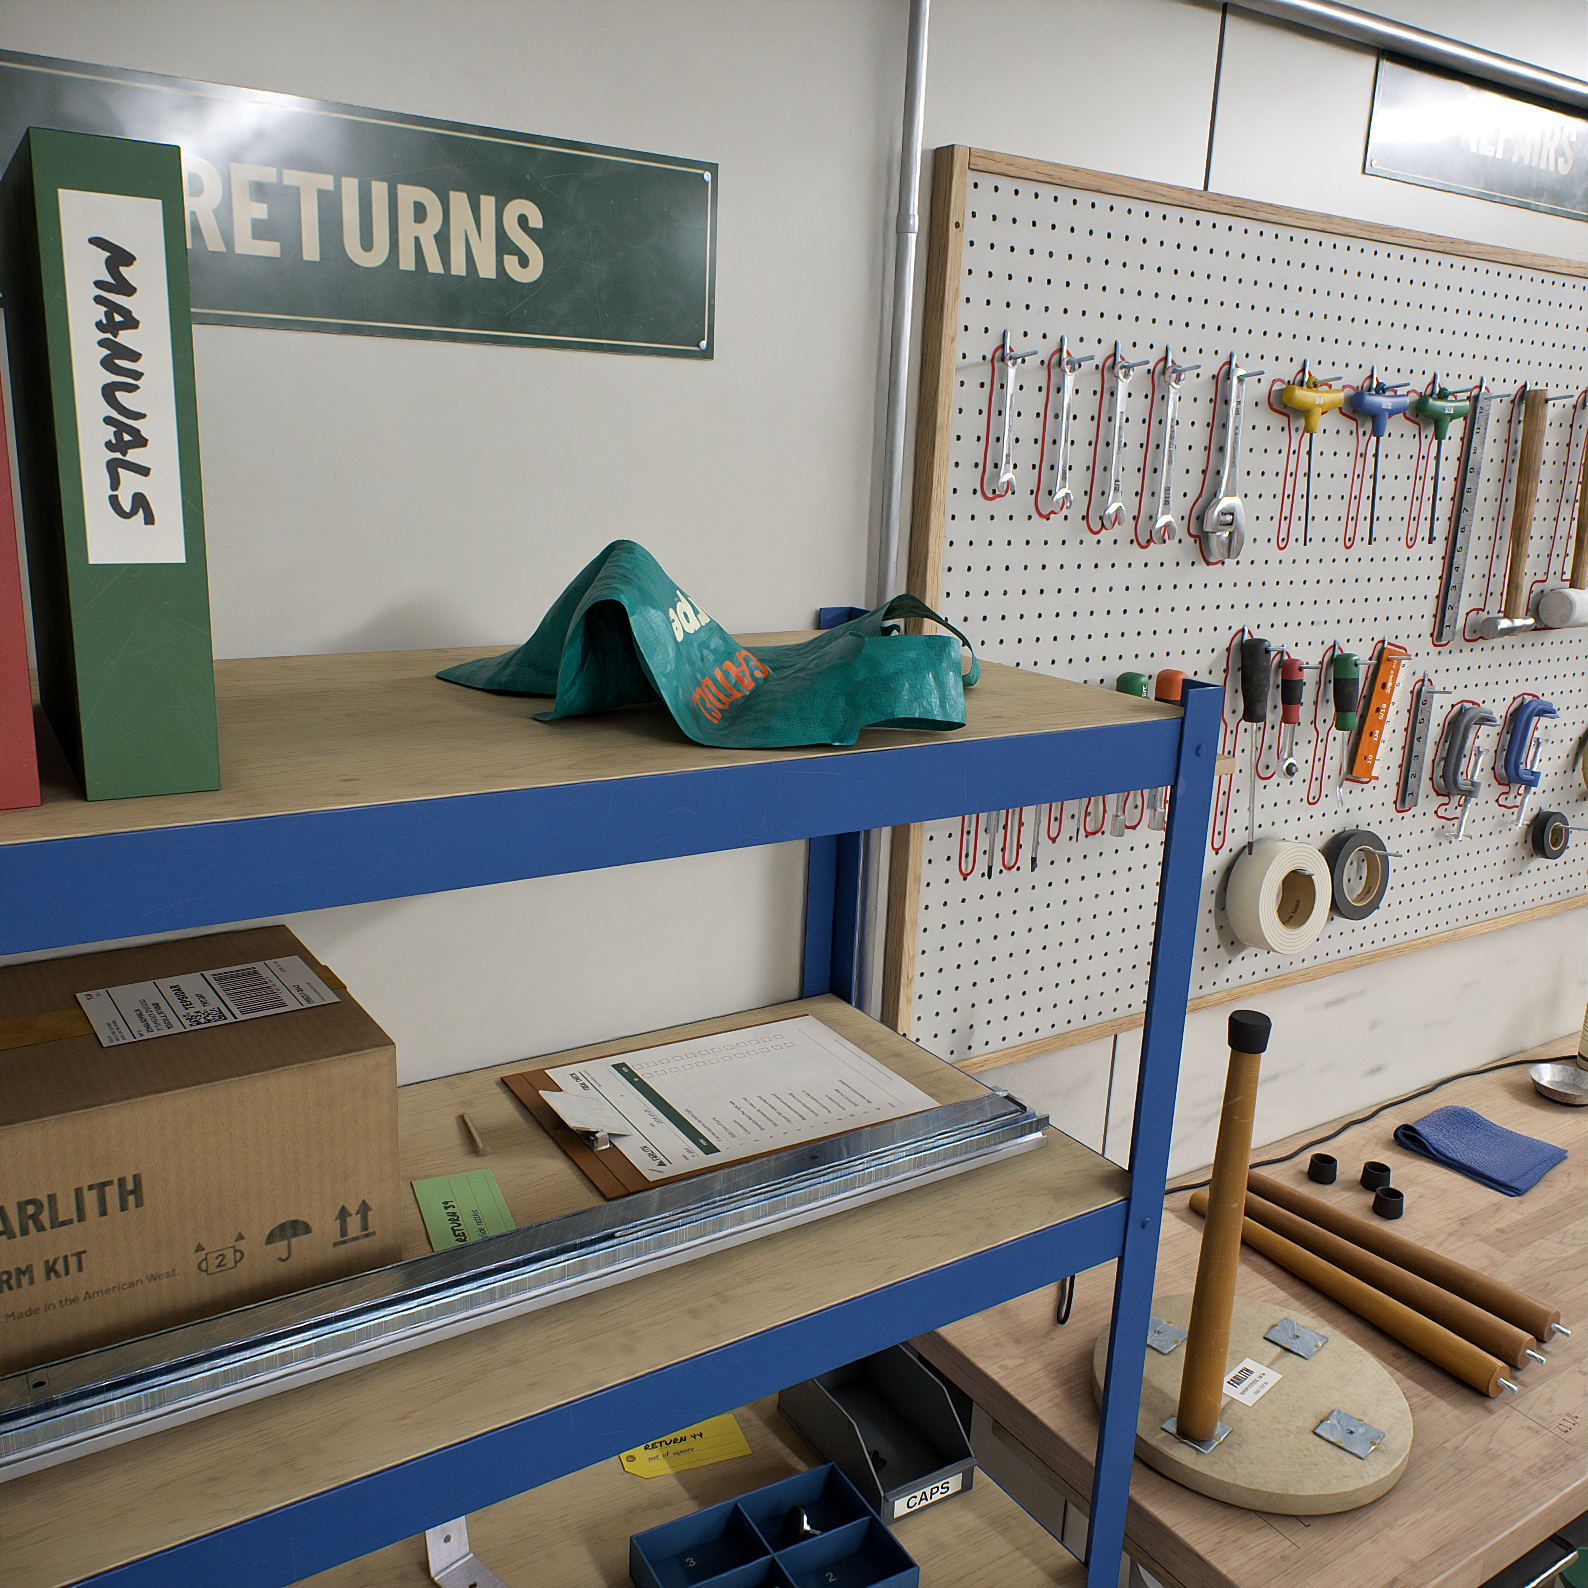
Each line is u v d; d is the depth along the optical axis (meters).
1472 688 1.981
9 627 0.638
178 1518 0.743
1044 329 1.410
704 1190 0.999
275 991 0.993
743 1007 1.432
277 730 0.838
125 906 0.638
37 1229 0.822
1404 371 1.737
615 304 1.182
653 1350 0.894
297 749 0.794
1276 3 1.471
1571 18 1.798
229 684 0.970
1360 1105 2.121
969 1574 1.219
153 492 0.656
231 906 0.664
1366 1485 1.306
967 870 1.525
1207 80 1.487
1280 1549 1.262
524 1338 0.901
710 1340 0.907
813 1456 1.351
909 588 1.420
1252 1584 1.222
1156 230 1.462
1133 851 1.666
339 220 1.048
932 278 1.342
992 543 1.438
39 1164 0.814
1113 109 1.427
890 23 1.266
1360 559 1.776
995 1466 1.836
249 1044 0.912
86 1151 0.827
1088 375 1.456
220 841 0.655
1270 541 1.673
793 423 1.306
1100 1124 1.792
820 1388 1.332
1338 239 1.616
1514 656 2.022
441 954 1.235
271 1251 0.908
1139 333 1.482
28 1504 0.748
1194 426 1.558
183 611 0.675
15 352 0.779
